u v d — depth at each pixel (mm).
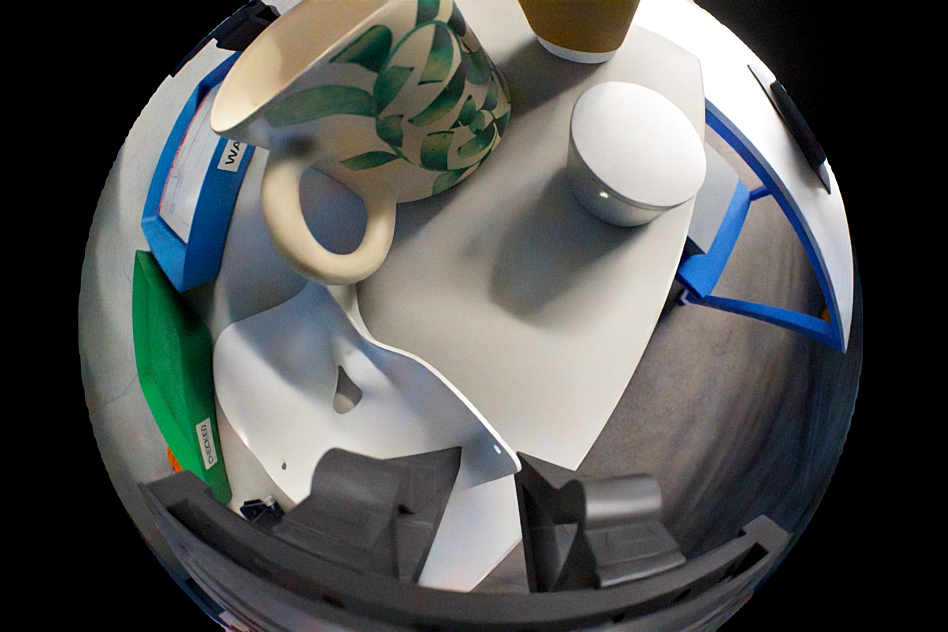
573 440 138
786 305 740
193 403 180
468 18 114
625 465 1028
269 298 173
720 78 115
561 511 63
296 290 165
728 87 115
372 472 58
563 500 64
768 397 811
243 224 173
